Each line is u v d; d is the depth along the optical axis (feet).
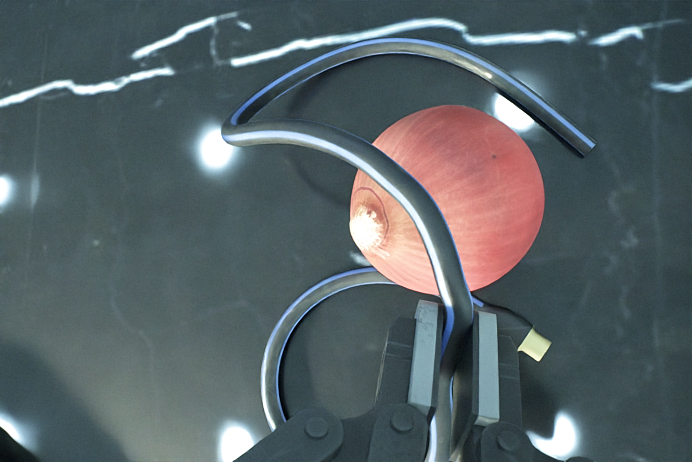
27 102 1.059
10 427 0.986
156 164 0.969
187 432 0.901
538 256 0.805
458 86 0.861
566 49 0.827
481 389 0.451
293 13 0.941
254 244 0.909
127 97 1.000
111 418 0.936
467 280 0.652
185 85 0.974
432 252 0.492
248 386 0.885
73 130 1.022
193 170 0.950
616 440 0.749
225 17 0.971
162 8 1.006
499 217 0.614
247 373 0.888
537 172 0.665
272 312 0.889
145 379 0.929
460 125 0.637
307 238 0.890
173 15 0.998
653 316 0.757
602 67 0.812
